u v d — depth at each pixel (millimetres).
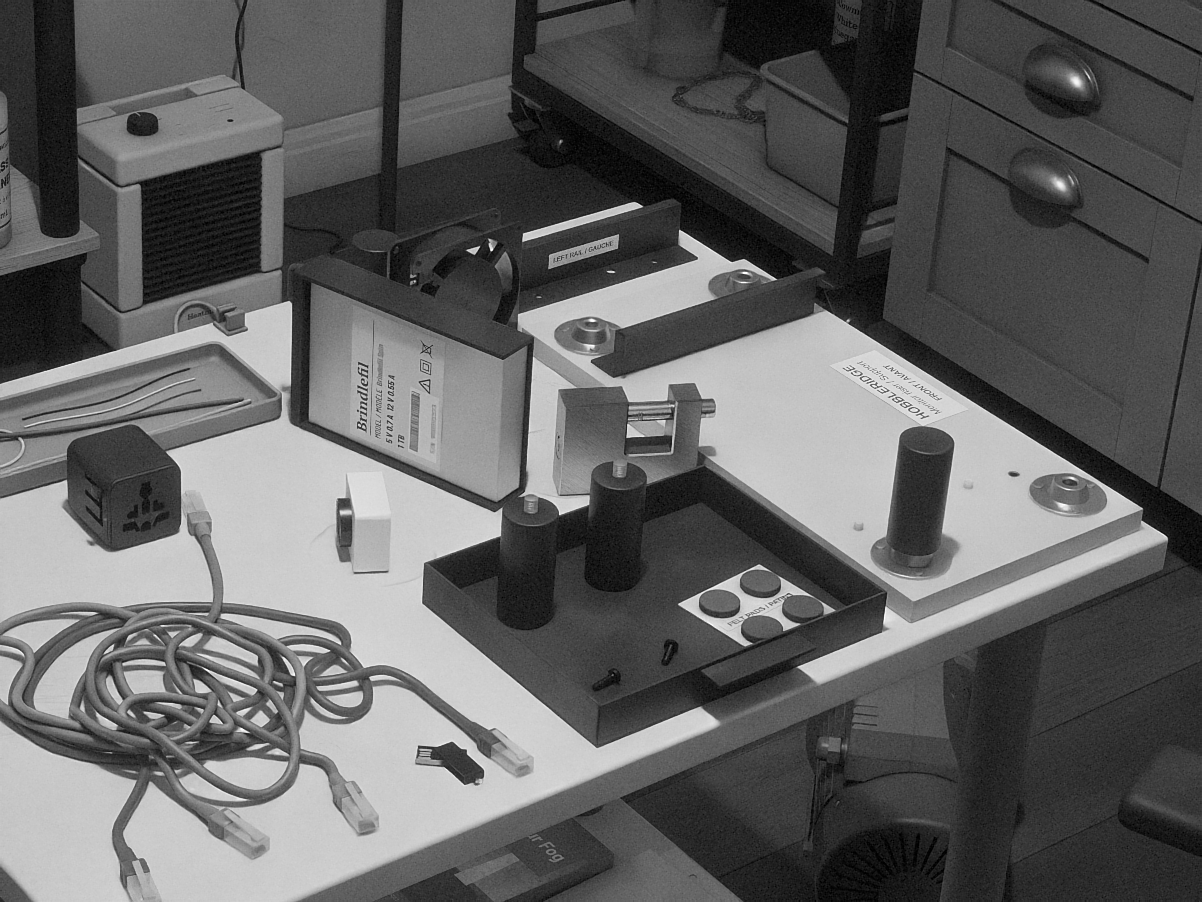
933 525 1795
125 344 3385
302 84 3718
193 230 3377
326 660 1711
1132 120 2990
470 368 1836
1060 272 3129
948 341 3283
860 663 1755
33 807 1594
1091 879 2728
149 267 3360
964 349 3266
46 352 3266
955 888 2029
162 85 3591
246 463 1897
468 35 3846
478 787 1633
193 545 1815
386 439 1901
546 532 1728
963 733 2581
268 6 3634
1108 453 3133
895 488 1793
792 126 3510
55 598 1758
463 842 1607
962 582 1805
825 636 1751
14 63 3452
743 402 1968
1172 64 2918
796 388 1988
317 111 3751
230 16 3607
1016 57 3094
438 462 1882
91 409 1932
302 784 1625
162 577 1784
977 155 3168
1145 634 3067
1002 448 1939
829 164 3478
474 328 1837
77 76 3512
